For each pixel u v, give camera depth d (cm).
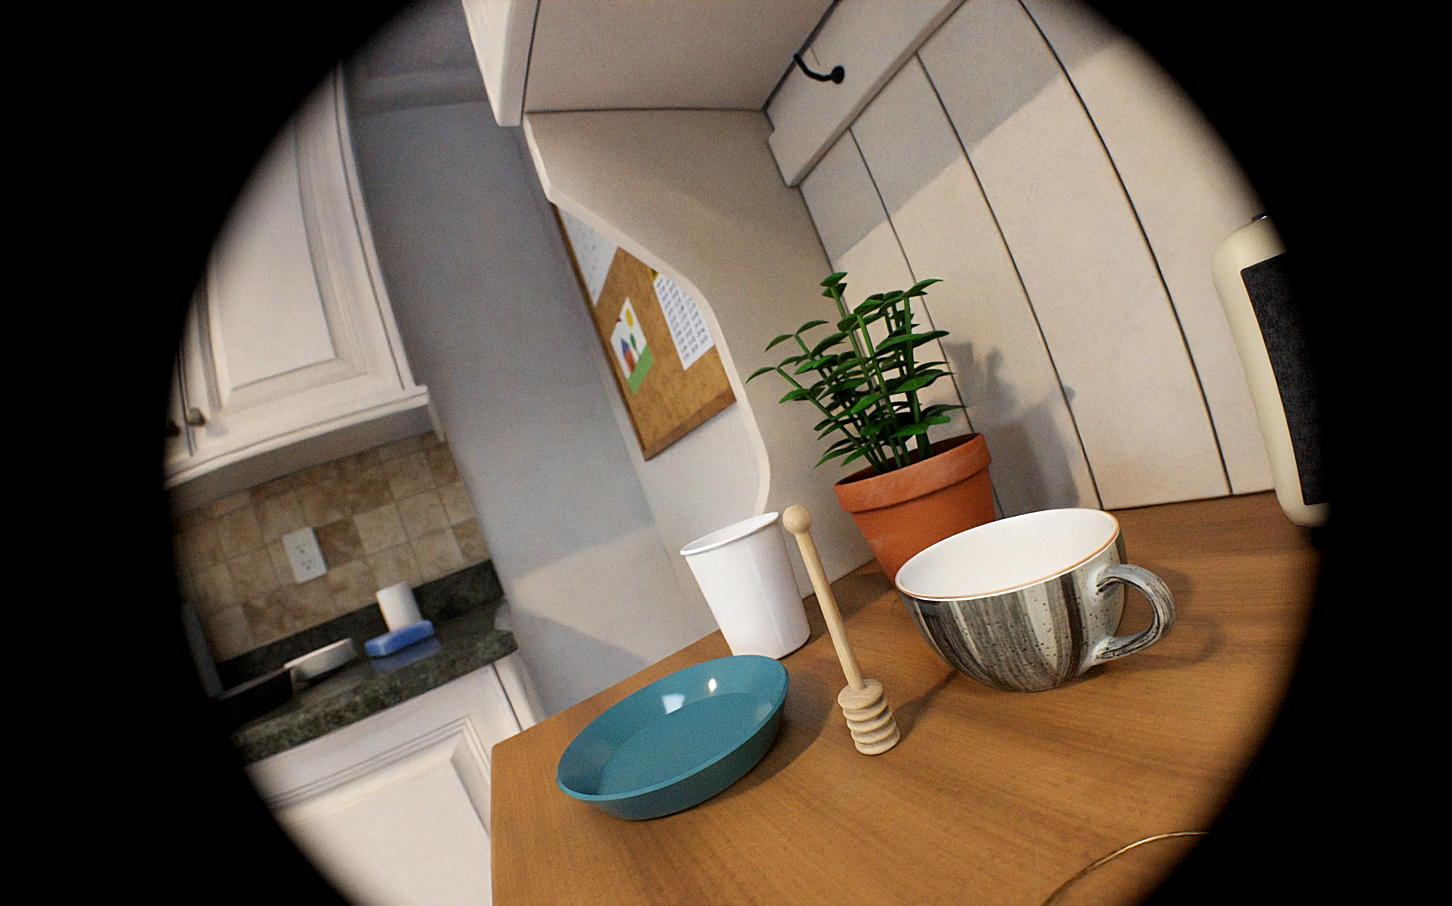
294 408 83.0
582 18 34.1
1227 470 29.4
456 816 62.3
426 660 63.0
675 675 32.8
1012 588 18.1
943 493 32.8
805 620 36.4
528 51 35.3
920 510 33.2
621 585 138.3
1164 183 27.0
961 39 33.7
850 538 49.6
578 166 42.9
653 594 141.8
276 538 103.3
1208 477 30.5
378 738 60.1
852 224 49.4
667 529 137.6
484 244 135.3
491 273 135.2
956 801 16.3
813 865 15.8
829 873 15.2
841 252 51.9
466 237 133.3
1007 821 14.5
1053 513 24.8
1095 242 32.0
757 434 47.1
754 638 34.4
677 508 125.1
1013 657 18.8
